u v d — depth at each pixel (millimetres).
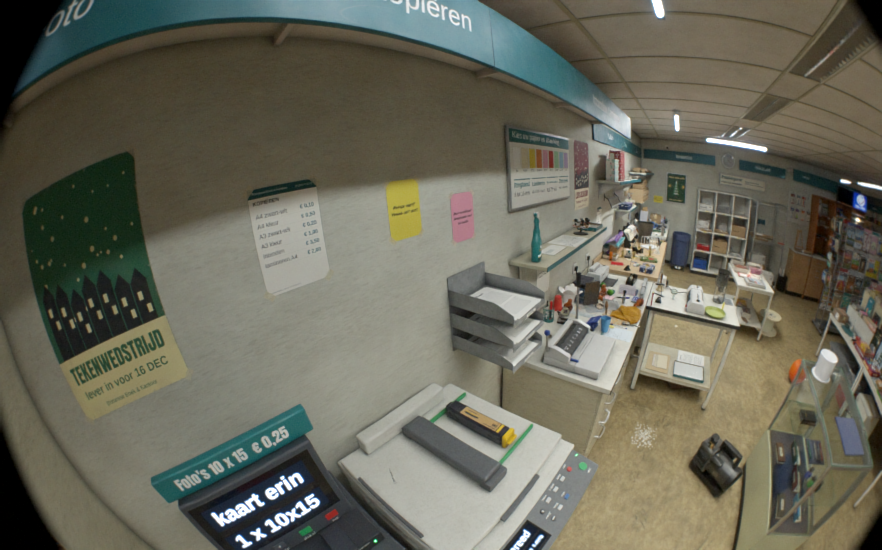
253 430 552
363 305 994
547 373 1582
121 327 392
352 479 838
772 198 3542
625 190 4136
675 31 835
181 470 379
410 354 1207
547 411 1672
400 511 701
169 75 368
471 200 1331
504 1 874
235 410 668
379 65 836
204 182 537
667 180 5100
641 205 5669
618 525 1253
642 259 3090
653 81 1655
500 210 1523
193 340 566
